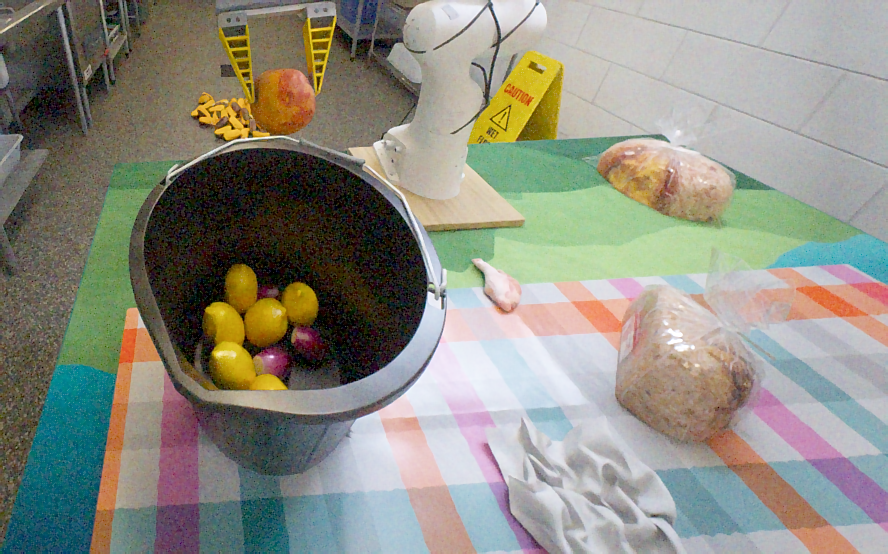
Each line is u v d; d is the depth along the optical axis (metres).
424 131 0.762
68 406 0.498
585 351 0.533
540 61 1.816
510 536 0.382
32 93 3.060
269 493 0.417
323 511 0.403
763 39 1.243
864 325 0.550
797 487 0.405
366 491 0.415
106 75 3.047
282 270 0.590
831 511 0.389
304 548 0.380
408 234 0.389
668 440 0.444
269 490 0.419
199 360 0.526
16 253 1.673
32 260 1.636
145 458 0.447
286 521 0.397
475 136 2.112
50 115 2.802
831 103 1.111
